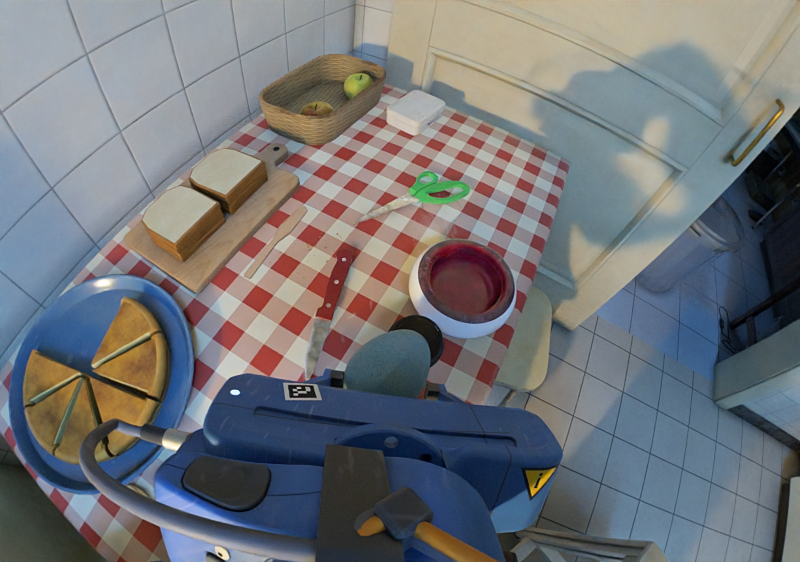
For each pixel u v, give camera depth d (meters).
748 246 2.023
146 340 0.438
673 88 0.605
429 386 0.265
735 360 1.320
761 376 1.115
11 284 0.390
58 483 0.318
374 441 0.160
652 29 0.543
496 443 0.188
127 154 0.513
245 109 0.730
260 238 0.567
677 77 0.591
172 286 0.503
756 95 0.502
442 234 0.618
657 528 1.058
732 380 1.286
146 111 0.503
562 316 1.391
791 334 1.026
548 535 0.859
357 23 0.894
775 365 1.058
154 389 0.395
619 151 0.797
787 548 0.900
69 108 0.369
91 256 0.533
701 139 0.650
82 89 0.373
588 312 1.297
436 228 0.623
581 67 0.685
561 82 0.737
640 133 0.728
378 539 0.074
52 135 0.365
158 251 0.510
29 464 0.315
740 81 0.511
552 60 0.706
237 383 0.198
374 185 0.657
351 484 0.096
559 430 1.230
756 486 1.153
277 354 0.476
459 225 0.634
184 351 0.456
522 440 0.189
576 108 0.765
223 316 0.492
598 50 0.632
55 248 0.452
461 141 0.764
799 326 0.994
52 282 0.469
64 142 0.389
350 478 0.099
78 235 0.488
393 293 0.548
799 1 0.318
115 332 0.421
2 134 0.290
